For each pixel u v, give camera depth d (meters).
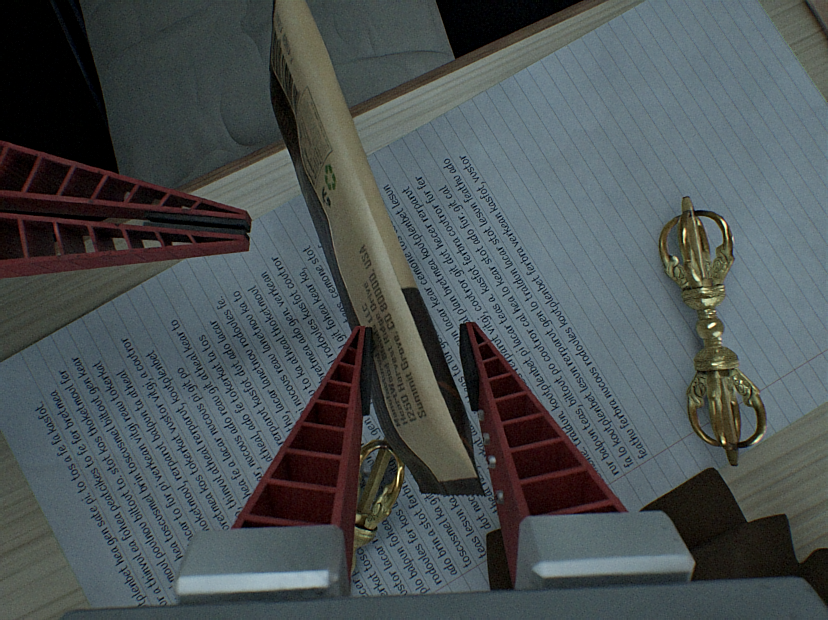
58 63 0.597
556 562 0.085
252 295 0.273
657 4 0.289
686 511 0.262
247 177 0.279
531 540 0.089
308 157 0.188
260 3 0.490
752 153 0.282
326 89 0.177
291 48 0.181
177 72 0.491
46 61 0.597
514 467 0.110
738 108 0.284
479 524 0.263
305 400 0.268
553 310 0.273
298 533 0.091
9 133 0.585
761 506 0.266
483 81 0.285
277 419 0.267
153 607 0.075
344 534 0.103
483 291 0.274
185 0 0.494
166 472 0.264
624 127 0.283
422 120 0.283
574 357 0.271
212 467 0.264
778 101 0.285
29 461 0.264
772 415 0.269
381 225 0.168
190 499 0.263
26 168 0.183
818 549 0.252
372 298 0.169
